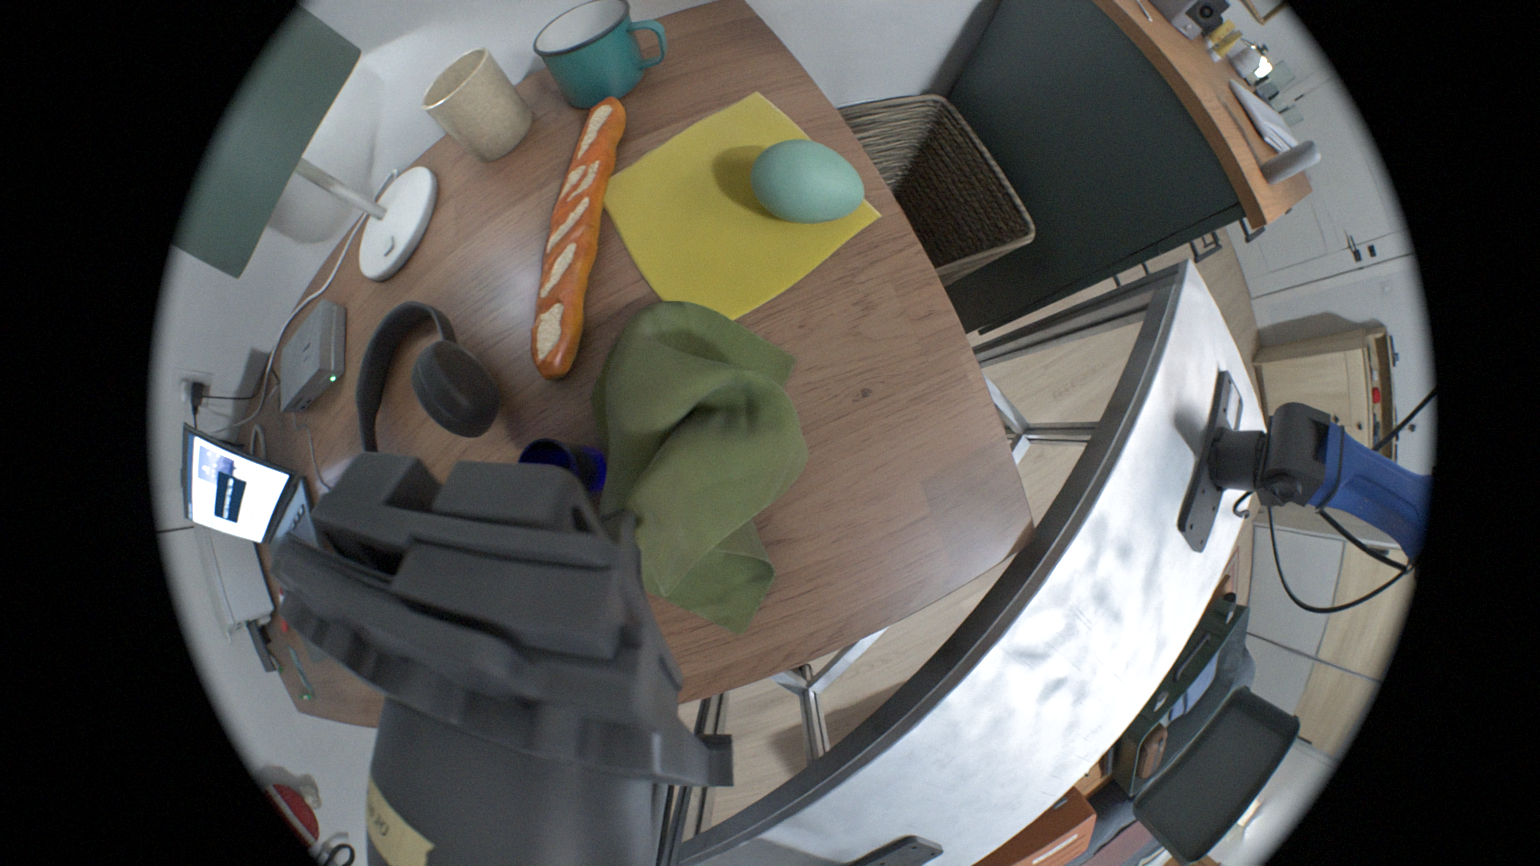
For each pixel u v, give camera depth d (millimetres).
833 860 224
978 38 426
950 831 231
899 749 231
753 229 263
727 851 220
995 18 355
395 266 237
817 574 260
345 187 148
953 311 270
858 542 262
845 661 862
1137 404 256
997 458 269
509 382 252
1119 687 243
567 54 183
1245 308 1161
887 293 268
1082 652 241
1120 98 276
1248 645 1064
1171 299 269
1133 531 245
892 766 230
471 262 251
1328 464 92
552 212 256
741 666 256
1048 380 1052
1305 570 661
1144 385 259
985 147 591
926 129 620
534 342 233
